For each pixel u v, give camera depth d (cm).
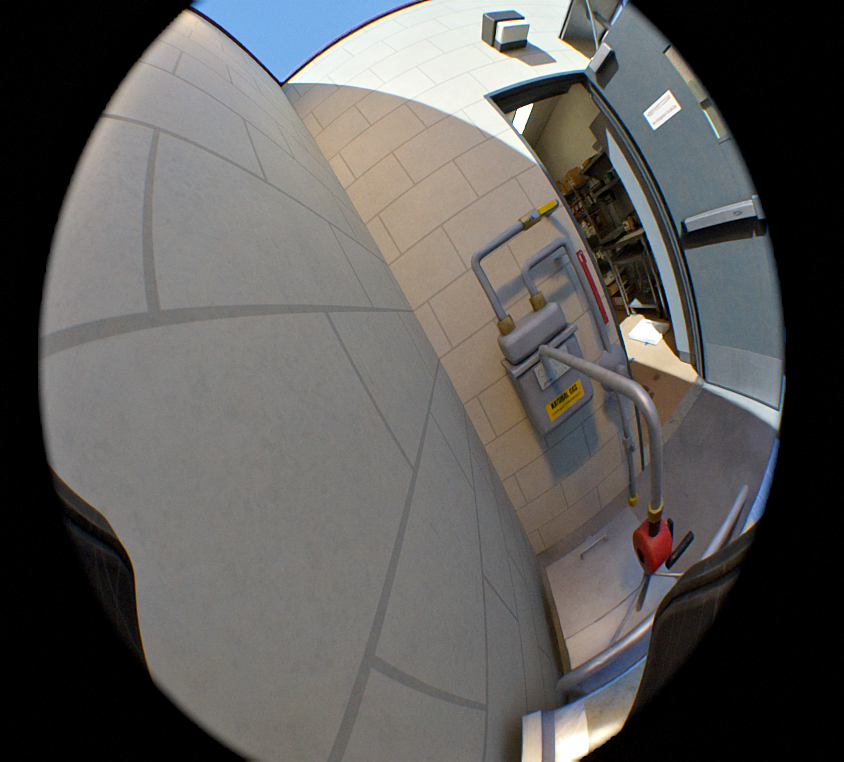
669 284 98.3
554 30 51.0
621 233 191.0
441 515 28.3
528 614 38.5
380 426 26.1
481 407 101.2
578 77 63.6
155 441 5.5
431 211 92.1
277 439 12.8
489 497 61.3
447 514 30.1
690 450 62.2
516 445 101.2
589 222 243.8
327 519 13.0
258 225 20.0
